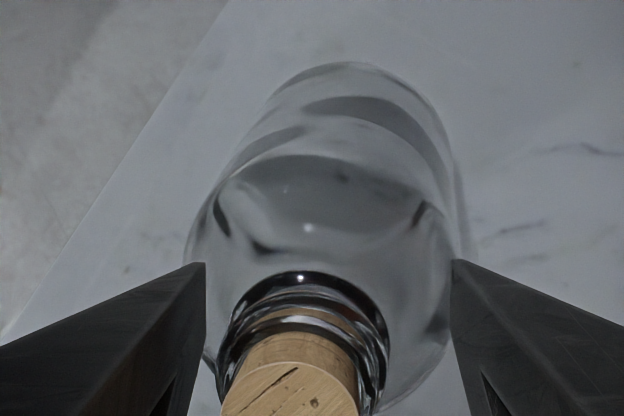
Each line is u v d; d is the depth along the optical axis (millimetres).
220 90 211
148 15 209
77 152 217
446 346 149
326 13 206
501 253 217
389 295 139
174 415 128
